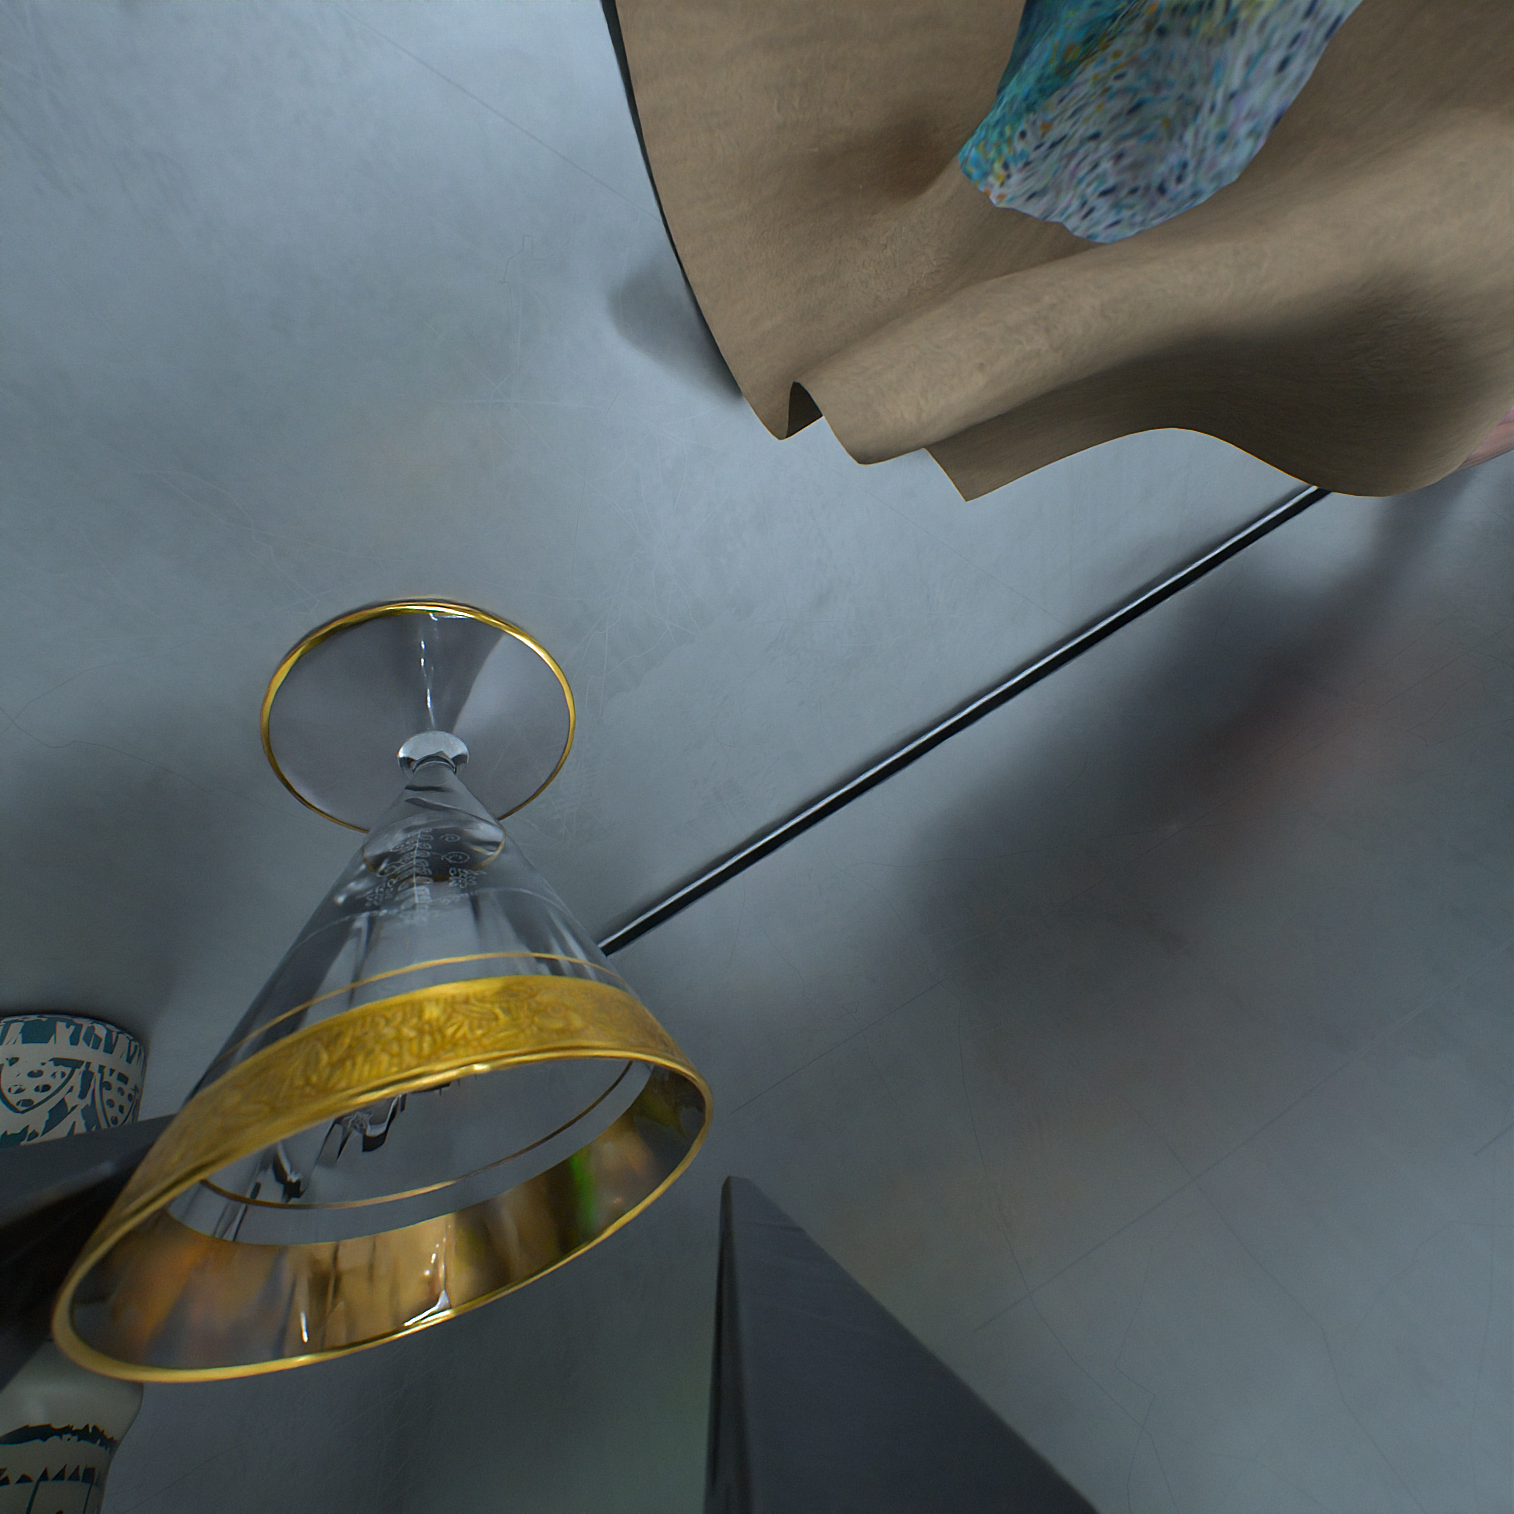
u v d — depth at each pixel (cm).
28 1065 14.6
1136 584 23.0
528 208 10.6
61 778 12.8
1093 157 10.8
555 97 9.9
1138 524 21.1
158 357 9.9
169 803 14.0
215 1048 18.6
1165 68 9.8
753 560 16.2
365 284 10.3
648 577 15.3
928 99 10.1
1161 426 13.9
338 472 11.7
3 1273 6.1
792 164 10.8
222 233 9.4
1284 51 8.7
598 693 16.7
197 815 14.4
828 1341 5.8
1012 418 12.8
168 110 8.5
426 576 13.3
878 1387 5.3
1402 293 7.6
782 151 10.6
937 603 19.6
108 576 11.2
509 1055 6.5
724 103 10.1
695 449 14.0
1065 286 8.0
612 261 11.4
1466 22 7.3
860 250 12.7
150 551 11.2
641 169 10.8
